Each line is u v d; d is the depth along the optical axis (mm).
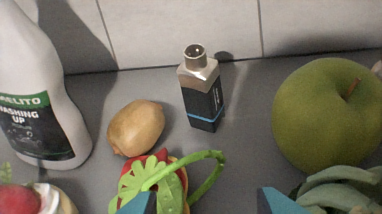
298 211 187
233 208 525
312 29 614
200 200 535
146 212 195
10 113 536
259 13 602
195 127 588
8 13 468
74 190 563
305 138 476
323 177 377
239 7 597
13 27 471
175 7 600
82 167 579
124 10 604
